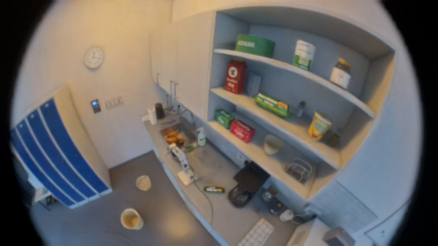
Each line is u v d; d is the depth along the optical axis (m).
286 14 0.303
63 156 0.704
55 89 0.591
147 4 0.952
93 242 0.664
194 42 0.661
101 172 1.367
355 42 0.185
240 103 0.590
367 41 0.116
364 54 0.203
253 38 0.425
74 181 0.886
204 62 0.662
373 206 0.238
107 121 1.460
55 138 0.572
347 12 0.173
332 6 0.219
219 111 0.830
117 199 1.425
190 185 1.039
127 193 1.571
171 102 2.174
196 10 0.925
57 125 0.571
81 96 0.983
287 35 0.492
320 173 0.479
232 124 0.743
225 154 1.389
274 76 0.666
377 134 0.263
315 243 0.401
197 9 0.910
